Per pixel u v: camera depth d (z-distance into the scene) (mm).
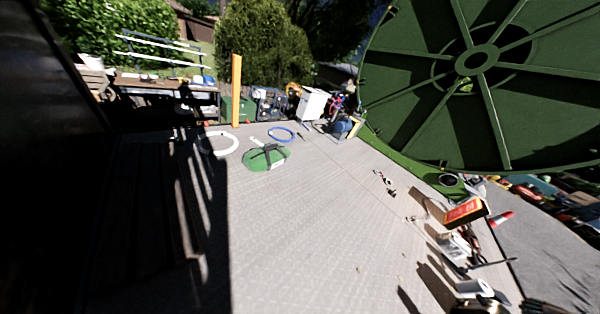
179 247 427
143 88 1744
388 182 1301
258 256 534
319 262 582
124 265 354
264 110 3444
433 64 1319
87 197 467
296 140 1406
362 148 1783
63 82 482
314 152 1325
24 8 383
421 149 1579
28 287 251
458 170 1329
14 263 242
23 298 239
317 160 1230
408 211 1041
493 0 994
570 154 892
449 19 1191
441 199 1353
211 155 872
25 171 302
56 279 302
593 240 3952
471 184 1941
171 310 360
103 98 1644
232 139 1095
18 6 365
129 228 421
